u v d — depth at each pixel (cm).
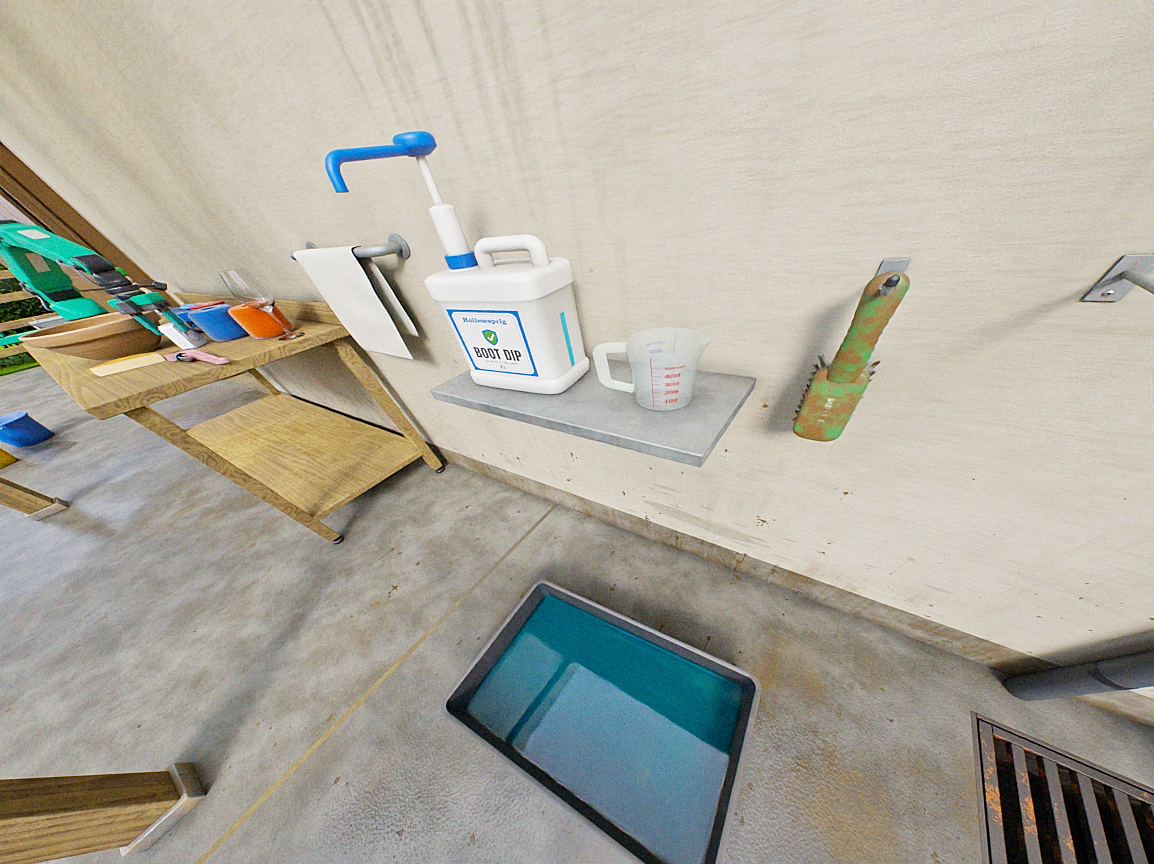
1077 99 26.4
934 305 39.1
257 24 54.0
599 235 51.9
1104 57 24.8
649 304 56.2
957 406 45.3
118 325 99.0
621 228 49.7
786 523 79.4
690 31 33.2
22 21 81.9
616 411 52.9
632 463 92.4
